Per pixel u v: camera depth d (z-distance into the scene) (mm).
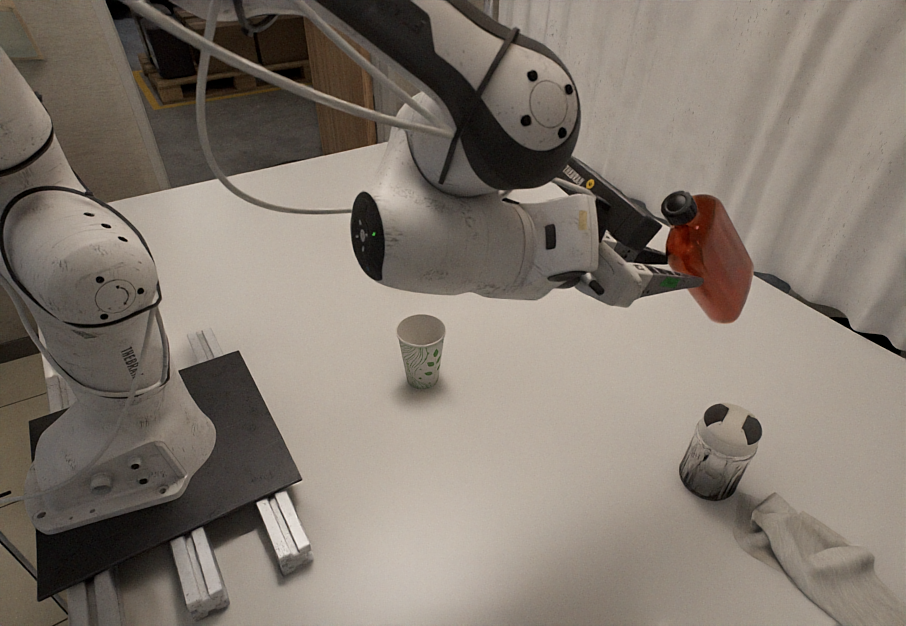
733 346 1059
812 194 1105
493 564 744
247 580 728
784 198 1131
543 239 500
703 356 1038
